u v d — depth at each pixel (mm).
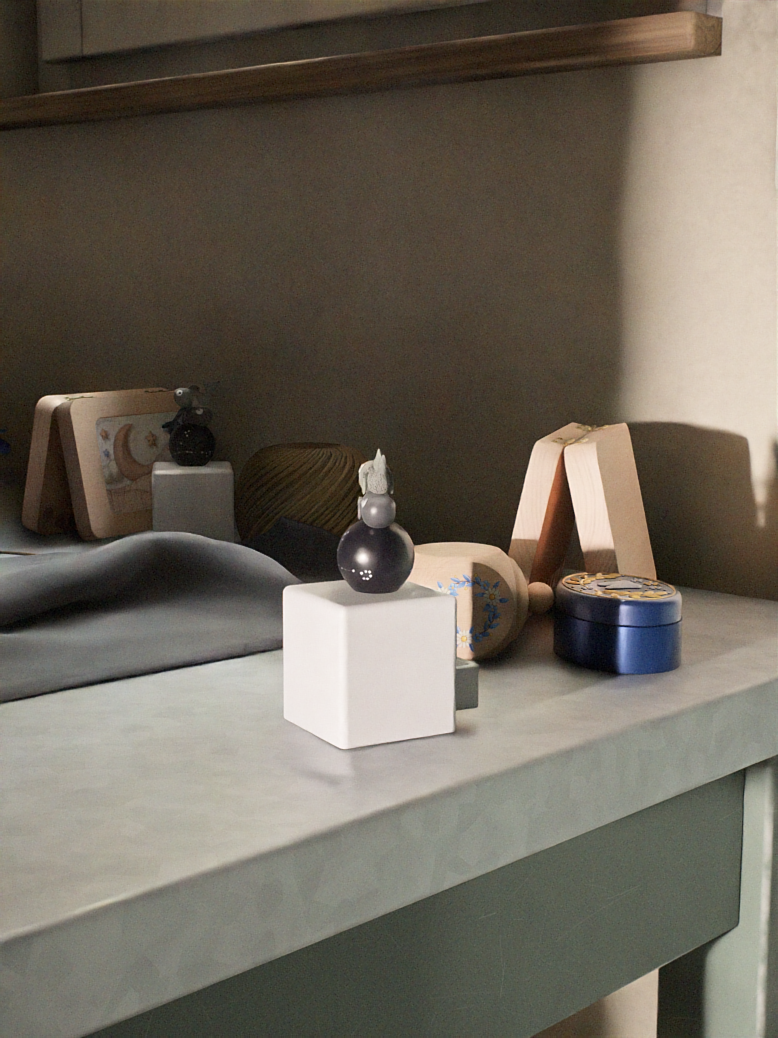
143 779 567
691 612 857
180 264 1244
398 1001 628
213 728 632
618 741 632
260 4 1209
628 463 888
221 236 1208
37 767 580
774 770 798
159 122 1244
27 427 1409
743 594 930
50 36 1391
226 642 761
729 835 801
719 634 804
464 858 569
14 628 788
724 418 926
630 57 914
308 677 622
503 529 1048
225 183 1199
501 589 741
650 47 900
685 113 923
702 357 932
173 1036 544
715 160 913
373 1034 619
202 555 845
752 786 804
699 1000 840
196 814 530
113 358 1314
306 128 1135
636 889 744
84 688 692
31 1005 438
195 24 1261
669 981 852
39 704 666
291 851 505
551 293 1002
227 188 1198
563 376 1002
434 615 614
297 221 1151
